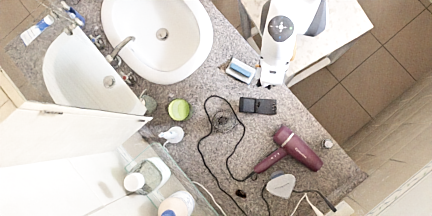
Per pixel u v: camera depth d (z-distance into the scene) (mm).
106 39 1630
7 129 527
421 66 2279
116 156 1105
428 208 885
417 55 2284
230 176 1541
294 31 985
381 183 1246
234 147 1545
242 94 1552
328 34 1544
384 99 2294
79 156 900
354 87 2317
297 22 1042
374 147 1689
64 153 797
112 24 1620
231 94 1557
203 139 1561
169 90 1588
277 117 1531
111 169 1004
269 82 1105
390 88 2293
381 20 2318
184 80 1583
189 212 957
